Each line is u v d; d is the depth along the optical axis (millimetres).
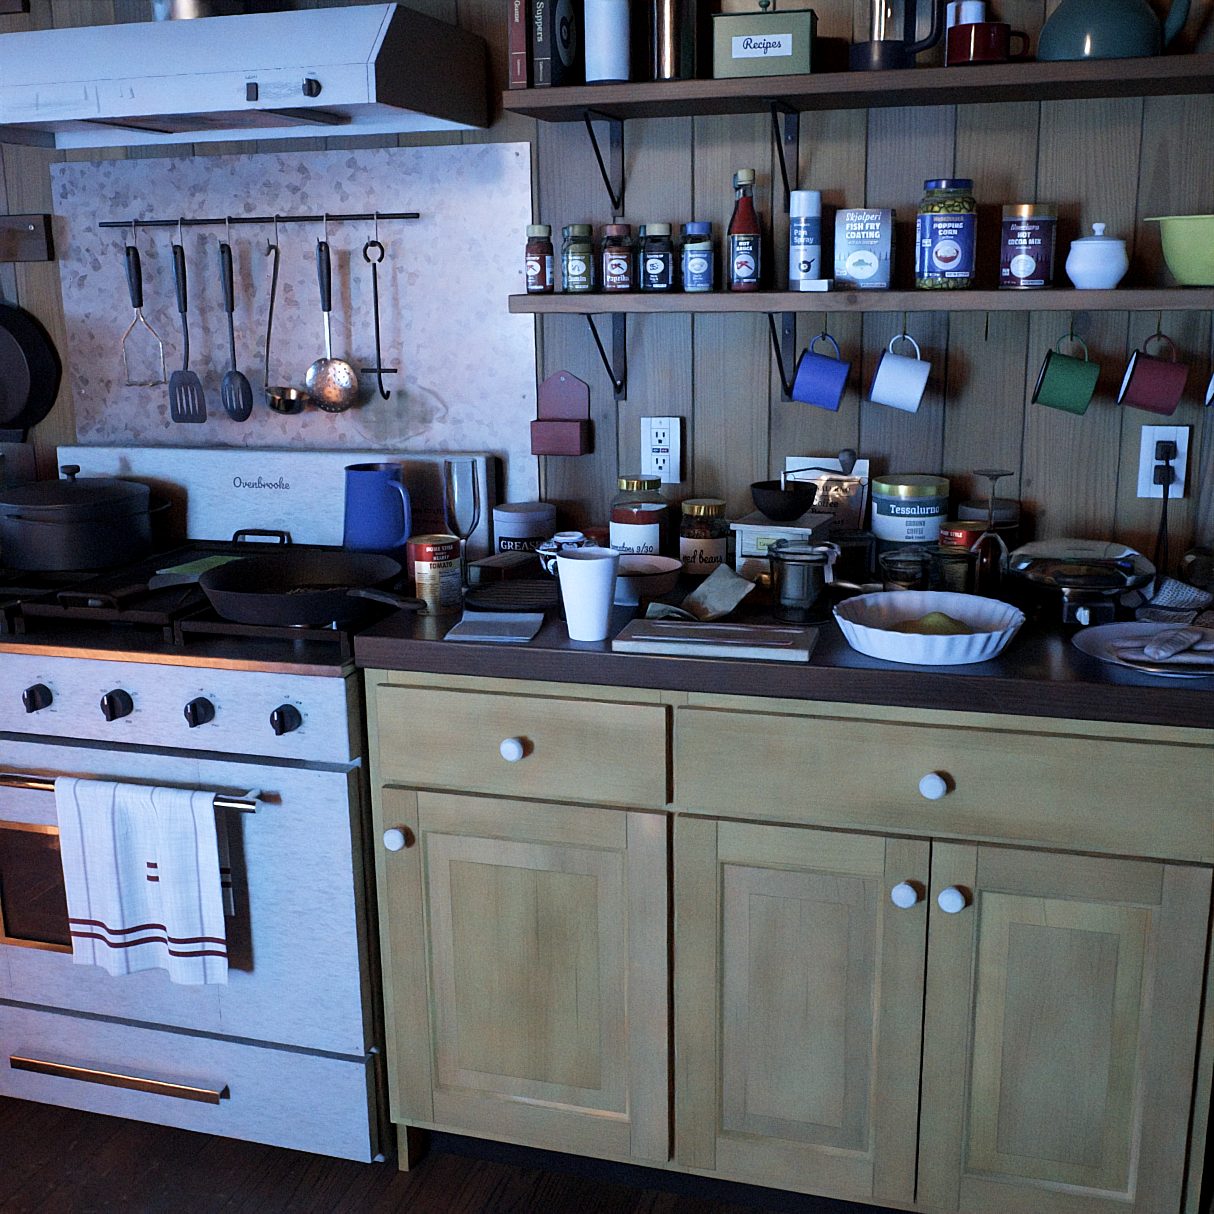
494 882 2062
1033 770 1794
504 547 2446
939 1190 1969
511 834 2034
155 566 2539
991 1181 1943
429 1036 2158
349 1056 2191
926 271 2111
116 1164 2306
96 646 2140
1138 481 2256
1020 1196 1936
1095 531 2317
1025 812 1809
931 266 2103
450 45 2276
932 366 2331
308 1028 2184
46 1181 2264
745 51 2126
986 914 1864
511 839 2038
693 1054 2032
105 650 2126
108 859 2122
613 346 2471
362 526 2396
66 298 2767
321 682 2035
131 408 2782
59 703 2180
